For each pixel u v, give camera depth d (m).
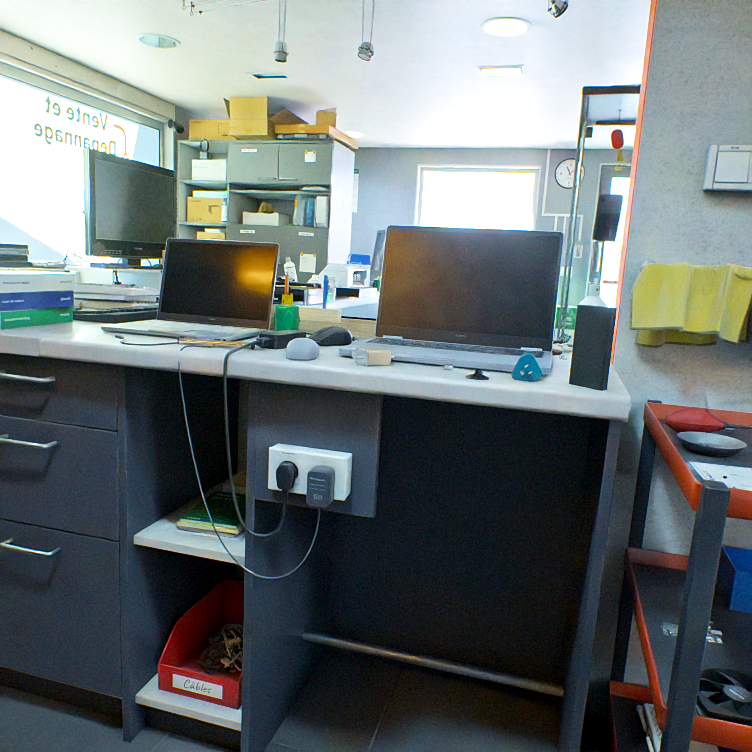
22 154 3.815
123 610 1.405
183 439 1.546
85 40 3.591
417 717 1.594
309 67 3.871
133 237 4.352
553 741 1.537
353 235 6.630
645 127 1.303
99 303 1.977
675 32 1.263
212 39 3.460
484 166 6.172
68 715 1.534
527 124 5.054
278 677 1.496
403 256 1.508
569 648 1.426
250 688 1.346
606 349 1.045
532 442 1.595
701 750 1.267
